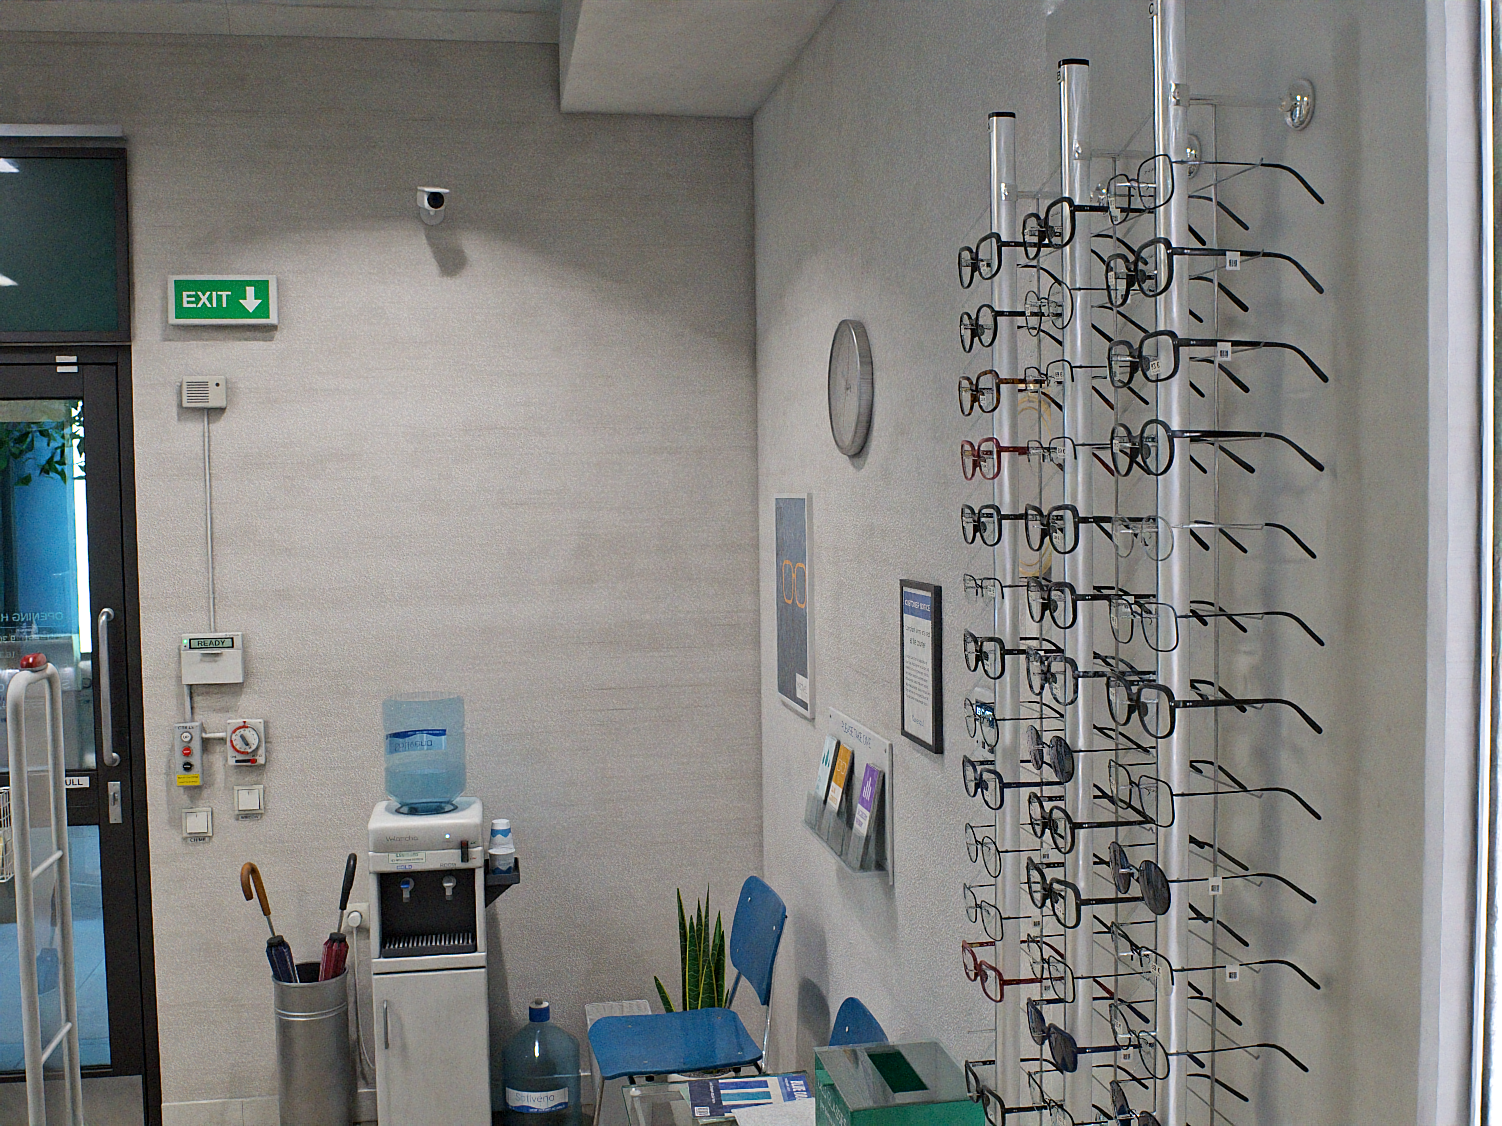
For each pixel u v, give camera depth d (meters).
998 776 1.693
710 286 4.465
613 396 4.429
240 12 4.152
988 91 2.407
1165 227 1.297
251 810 4.289
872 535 3.202
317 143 4.245
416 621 4.357
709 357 4.474
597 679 4.459
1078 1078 1.551
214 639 4.232
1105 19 1.736
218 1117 4.305
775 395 4.216
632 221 4.415
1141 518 1.466
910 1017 2.991
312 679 4.312
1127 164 1.690
